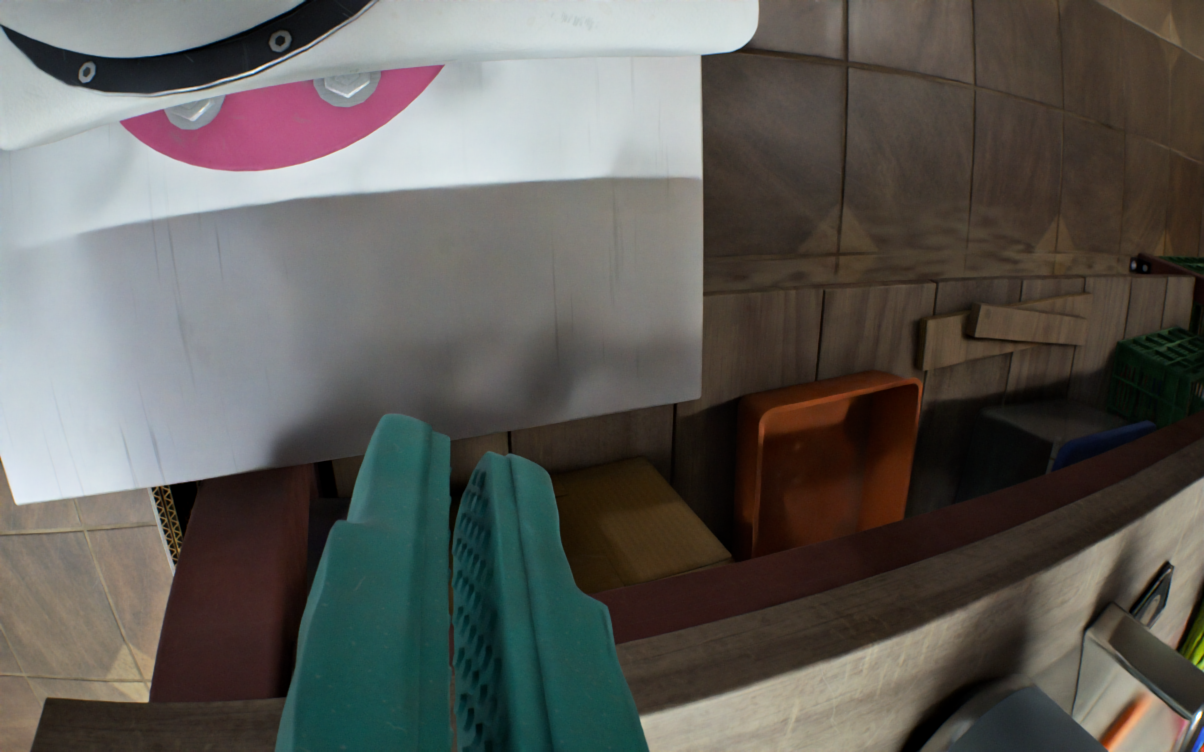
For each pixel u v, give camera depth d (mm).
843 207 1049
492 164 318
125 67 107
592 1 134
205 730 181
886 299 880
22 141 107
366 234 311
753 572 350
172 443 311
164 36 93
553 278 345
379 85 250
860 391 818
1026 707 236
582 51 147
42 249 258
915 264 1128
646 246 355
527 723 65
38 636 854
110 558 868
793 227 1033
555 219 336
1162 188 1331
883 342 902
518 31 133
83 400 288
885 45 979
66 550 839
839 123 999
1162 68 1216
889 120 1024
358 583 71
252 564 318
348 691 57
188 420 311
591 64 316
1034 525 287
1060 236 1231
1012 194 1153
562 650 76
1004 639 261
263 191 290
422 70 253
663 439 843
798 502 941
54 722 163
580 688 71
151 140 227
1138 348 1139
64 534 831
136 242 276
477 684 79
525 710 66
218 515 357
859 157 1029
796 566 353
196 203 281
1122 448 458
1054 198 1195
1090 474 425
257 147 243
